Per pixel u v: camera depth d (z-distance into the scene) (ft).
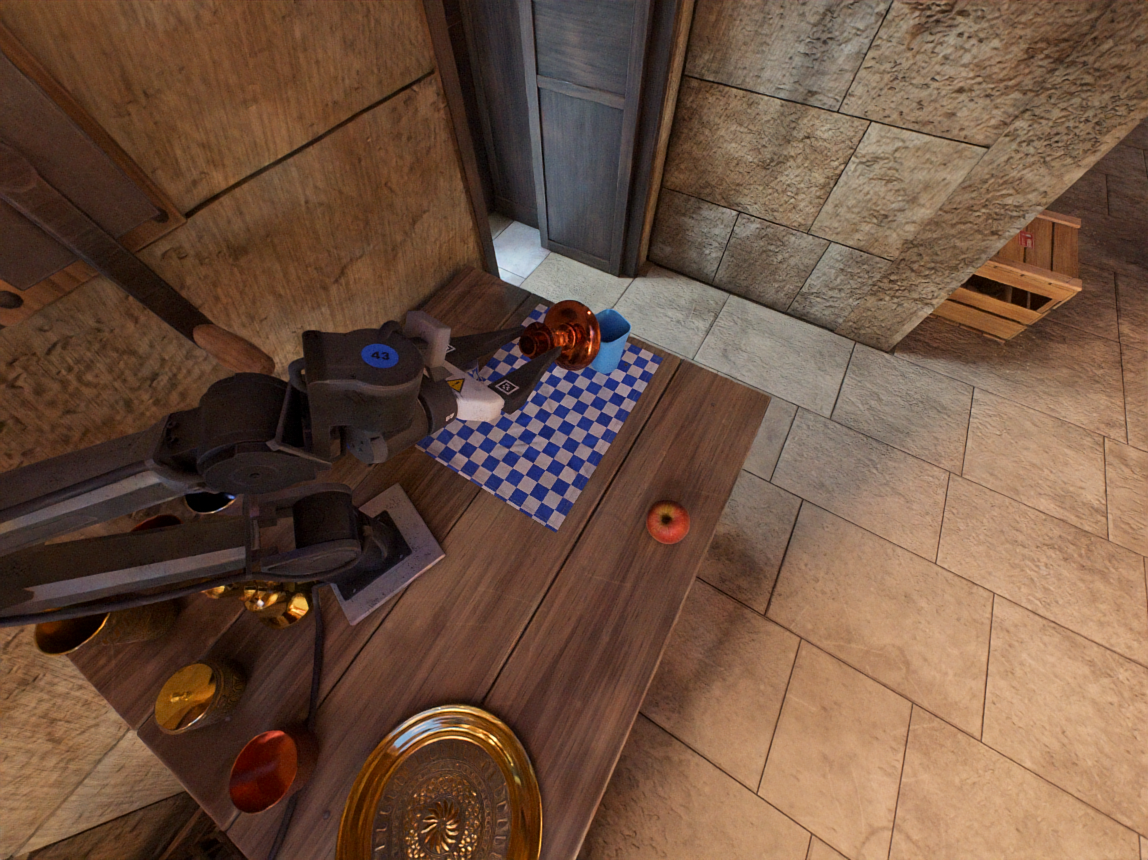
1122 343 5.988
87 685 1.889
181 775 1.448
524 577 1.768
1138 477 4.947
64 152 0.896
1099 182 7.952
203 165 1.422
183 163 1.373
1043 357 5.857
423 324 1.029
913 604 4.271
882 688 3.911
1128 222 7.341
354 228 2.000
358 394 0.846
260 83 1.445
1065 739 3.710
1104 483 4.920
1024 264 5.283
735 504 4.817
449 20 5.070
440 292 2.630
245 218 1.600
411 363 0.912
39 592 1.000
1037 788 3.545
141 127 1.253
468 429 2.128
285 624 1.651
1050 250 5.472
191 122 1.345
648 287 6.612
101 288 1.332
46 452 1.393
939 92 3.705
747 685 3.930
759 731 3.754
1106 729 3.744
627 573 1.774
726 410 2.178
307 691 1.569
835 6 3.640
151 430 0.832
